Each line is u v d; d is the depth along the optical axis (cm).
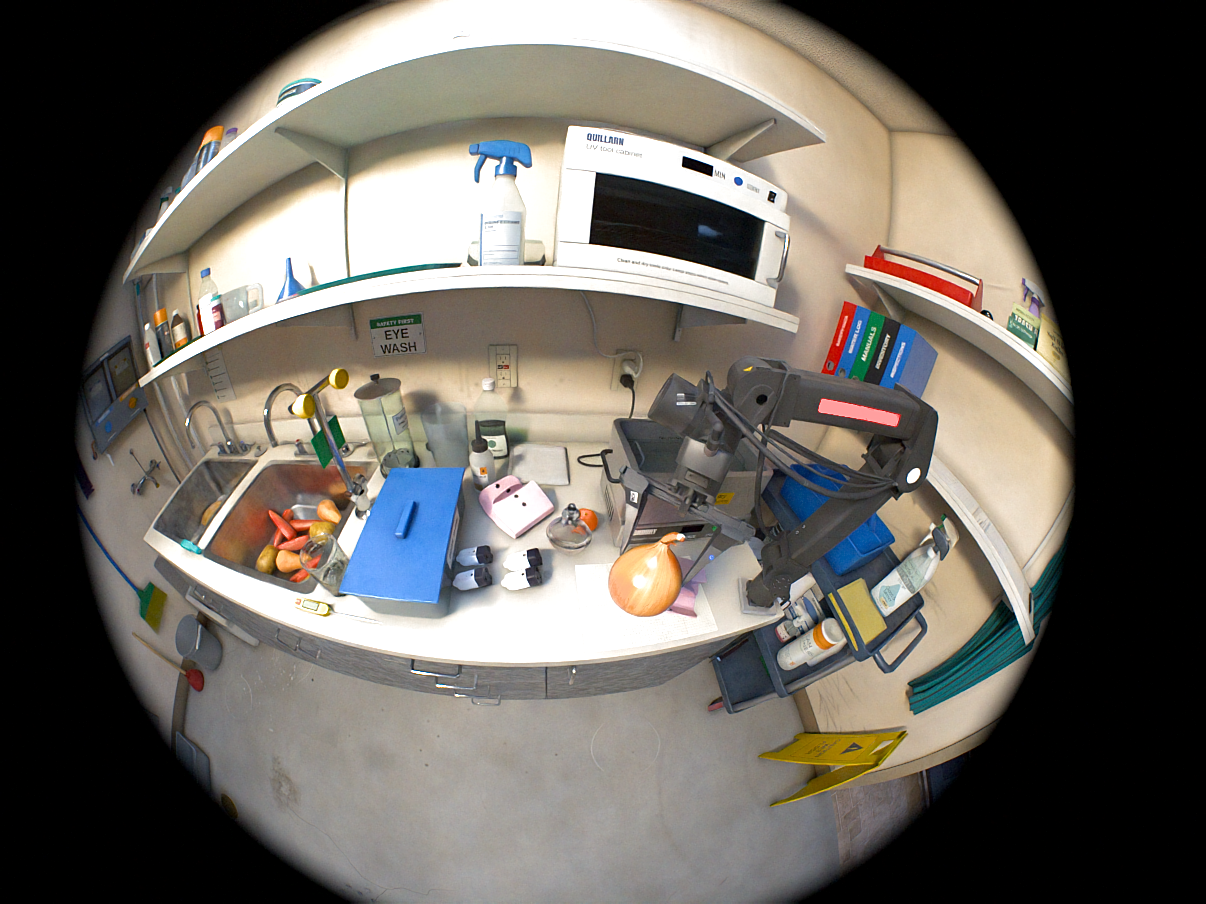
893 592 40.7
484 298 59.8
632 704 93.1
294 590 36.1
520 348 68.4
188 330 35.4
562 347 69.4
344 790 36.8
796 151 33.9
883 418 20.8
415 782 53.1
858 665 58.7
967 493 29.0
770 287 35.9
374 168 34.3
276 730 42.6
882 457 25.0
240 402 60.1
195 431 59.0
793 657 60.2
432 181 40.5
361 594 32.5
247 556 47.5
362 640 33.8
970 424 30.4
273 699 54.3
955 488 30.2
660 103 24.3
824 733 57.4
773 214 28.2
